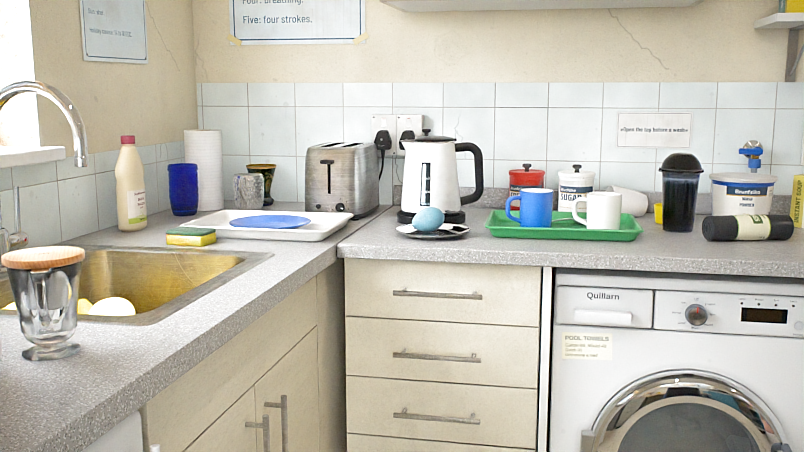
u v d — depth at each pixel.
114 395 0.930
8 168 1.650
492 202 2.328
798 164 2.161
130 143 1.944
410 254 1.775
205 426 1.266
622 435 1.767
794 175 2.010
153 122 2.225
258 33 2.398
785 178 2.174
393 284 1.837
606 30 2.203
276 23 2.381
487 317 1.806
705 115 2.187
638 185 2.254
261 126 2.447
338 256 1.810
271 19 2.382
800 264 1.616
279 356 1.589
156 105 2.238
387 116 2.323
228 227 1.845
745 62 2.147
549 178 2.300
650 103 2.211
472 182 2.346
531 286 1.774
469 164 2.339
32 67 1.720
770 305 1.695
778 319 1.696
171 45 2.310
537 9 2.230
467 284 1.802
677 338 1.752
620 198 1.874
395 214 2.221
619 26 2.195
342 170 2.087
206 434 1.270
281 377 1.605
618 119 2.232
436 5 2.118
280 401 1.604
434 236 1.826
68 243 1.793
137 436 1.038
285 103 2.420
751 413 1.704
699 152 2.207
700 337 1.742
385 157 2.386
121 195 1.935
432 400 1.866
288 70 2.402
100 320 1.203
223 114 2.465
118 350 1.079
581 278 1.768
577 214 2.065
